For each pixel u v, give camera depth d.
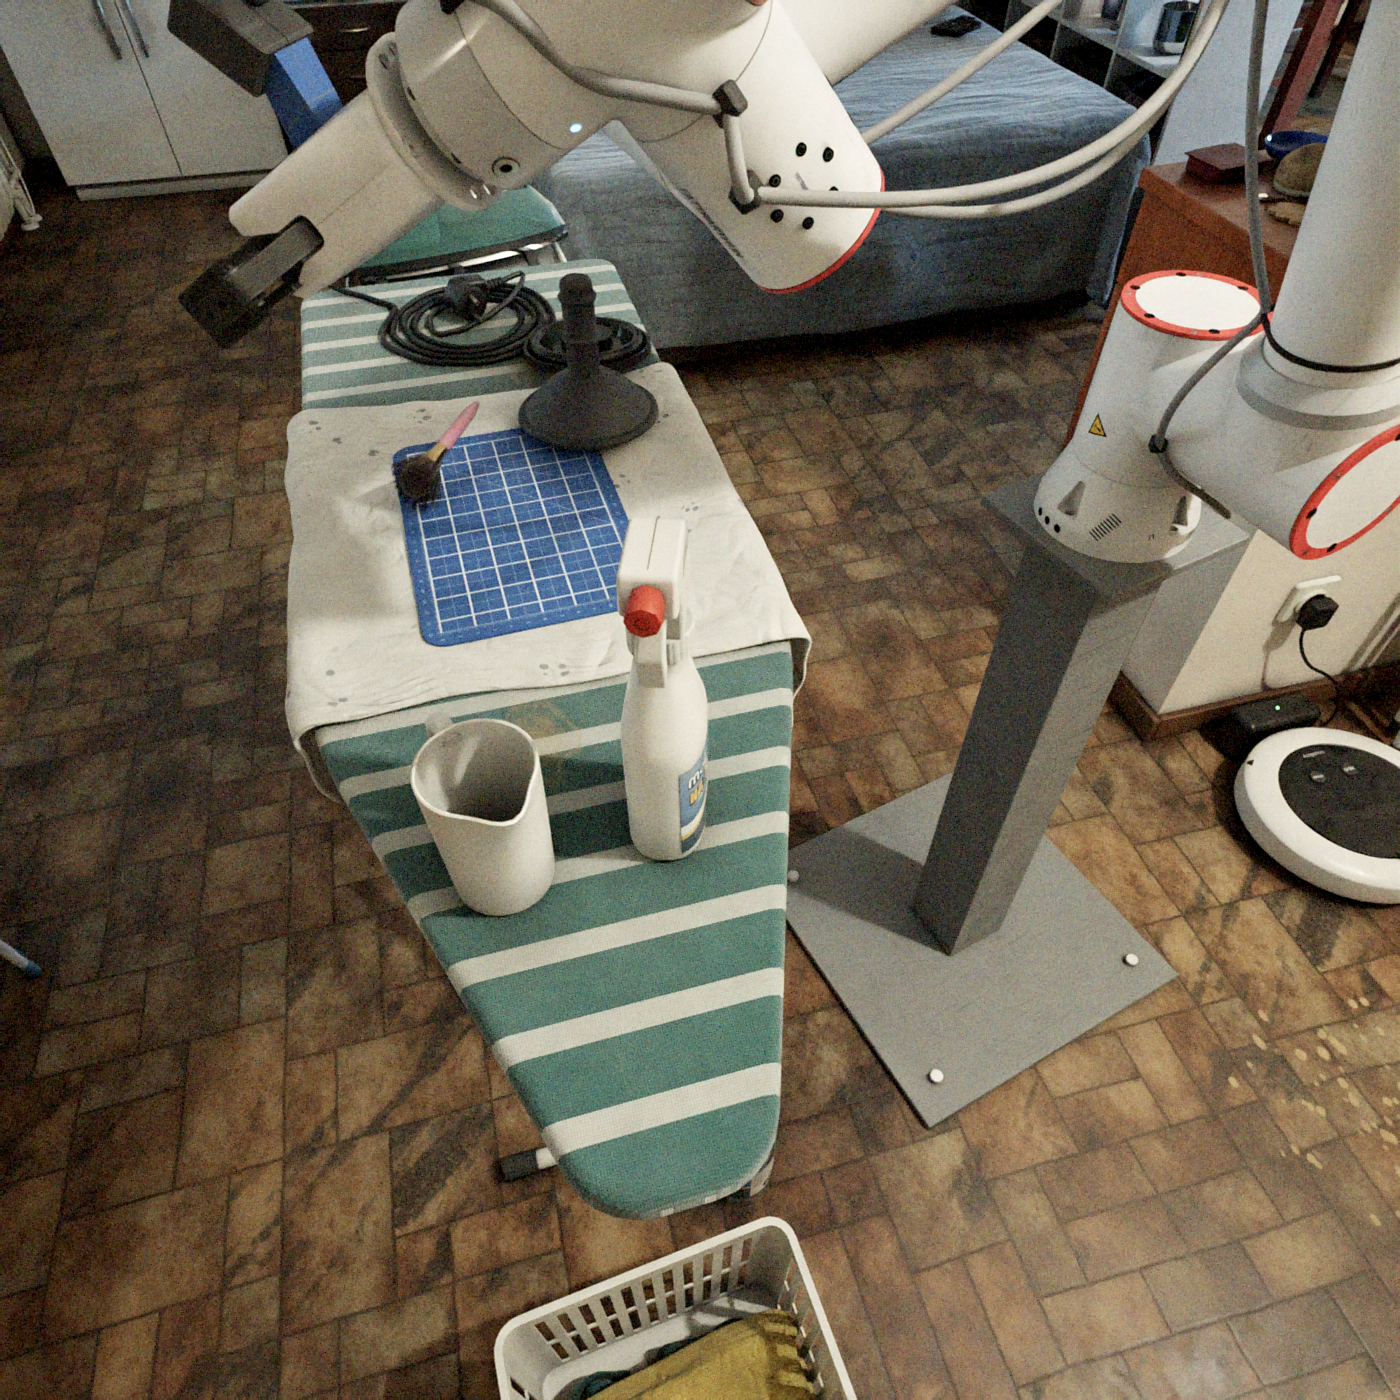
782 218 0.441
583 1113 0.481
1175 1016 1.445
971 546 2.191
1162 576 0.893
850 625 2.021
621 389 0.861
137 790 1.750
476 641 0.706
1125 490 0.867
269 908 1.584
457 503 0.815
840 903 1.563
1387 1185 1.292
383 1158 1.322
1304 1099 1.365
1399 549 1.587
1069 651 1.003
